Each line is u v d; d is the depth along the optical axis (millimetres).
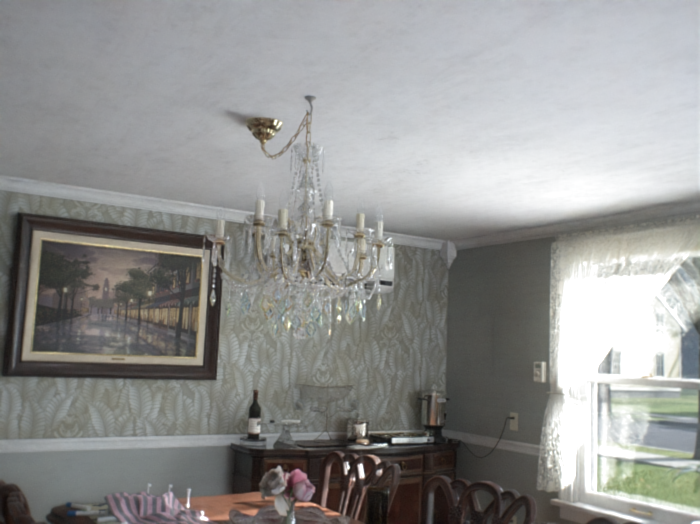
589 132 2790
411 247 5426
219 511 3094
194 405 4471
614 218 4327
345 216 4711
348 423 4851
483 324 5216
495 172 3445
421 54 2134
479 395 5181
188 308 4481
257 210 2344
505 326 5032
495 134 2863
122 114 2807
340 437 4978
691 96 2376
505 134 2858
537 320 4794
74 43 2158
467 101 2508
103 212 4273
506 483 4886
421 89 2413
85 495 4104
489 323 5166
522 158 3188
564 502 4400
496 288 5141
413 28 1966
